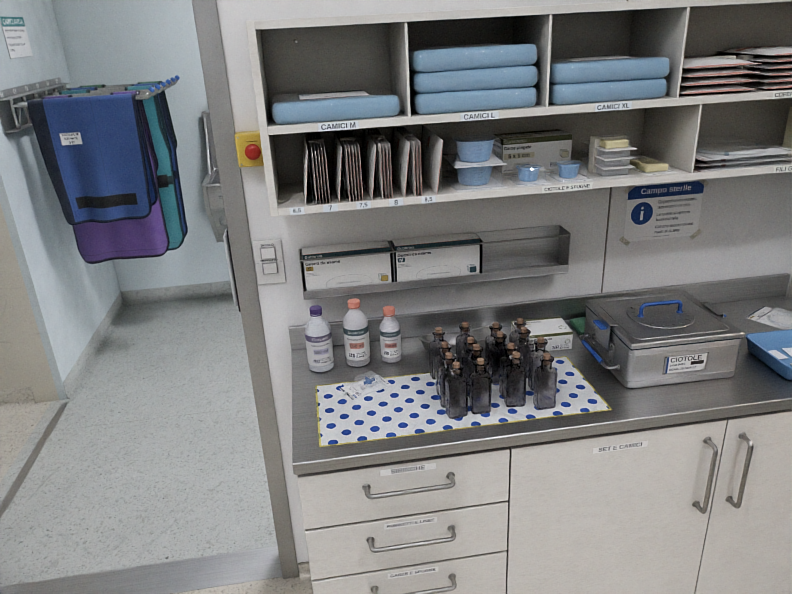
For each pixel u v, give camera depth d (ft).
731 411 5.081
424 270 5.956
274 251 5.891
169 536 8.162
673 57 5.002
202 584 7.423
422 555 5.242
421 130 5.652
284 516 7.097
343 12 5.225
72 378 11.677
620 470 5.202
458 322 6.439
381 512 5.004
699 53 5.752
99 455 9.807
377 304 6.287
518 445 4.989
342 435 4.948
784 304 6.706
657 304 5.587
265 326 6.201
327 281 5.856
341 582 5.226
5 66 10.300
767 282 6.803
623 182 5.220
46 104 10.109
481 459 4.947
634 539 5.533
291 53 5.251
